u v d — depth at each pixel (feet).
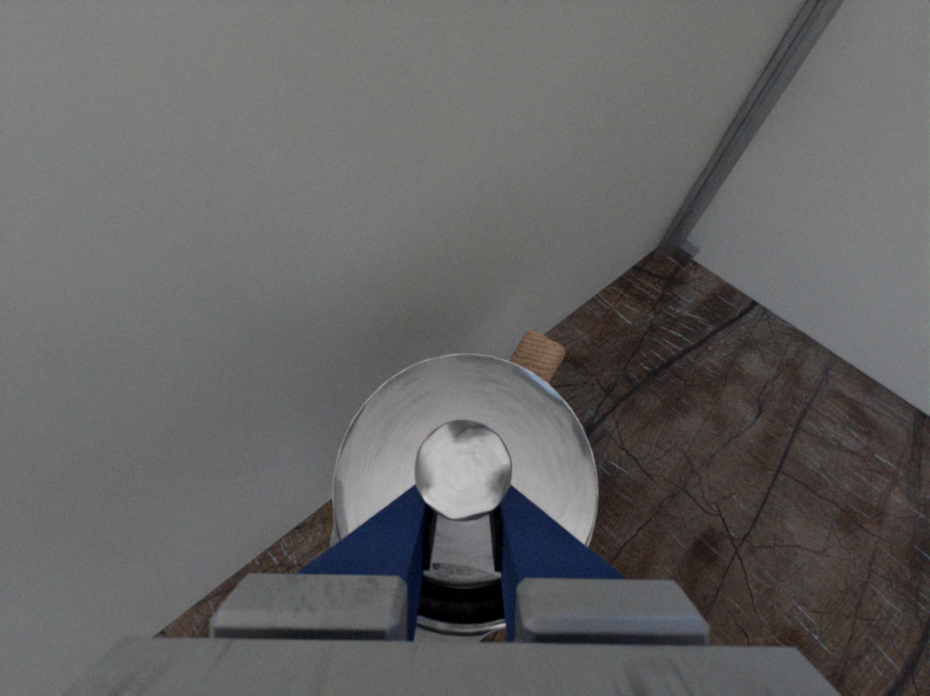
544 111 0.971
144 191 0.521
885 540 1.763
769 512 1.775
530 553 0.305
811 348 2.334
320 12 0.527
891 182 1.832
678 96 1.426
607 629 0.215
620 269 2.396
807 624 1.550
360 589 0.235
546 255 1.525
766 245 2.308
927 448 2.046
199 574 1.267
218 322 0.723
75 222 0.493
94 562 0.903
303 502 1.452
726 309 2.432
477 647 0.189
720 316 2.395
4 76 0.385
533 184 1.145
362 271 0.894
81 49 0.407
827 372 2.248
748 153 2.157
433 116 0.757
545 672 0.177
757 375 2.183
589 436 1.880
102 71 0.427
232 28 0.477
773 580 1.624
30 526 0.727
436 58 0.684
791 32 1.751
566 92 0.982
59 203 0.471
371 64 0.616
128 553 0.964
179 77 0.472
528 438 0.676
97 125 0.451
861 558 1.710
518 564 0.289
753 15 1.422
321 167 0.668
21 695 1.034
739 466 1.880
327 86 0.592
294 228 0.707
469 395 0.698
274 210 0.660
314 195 0.692
